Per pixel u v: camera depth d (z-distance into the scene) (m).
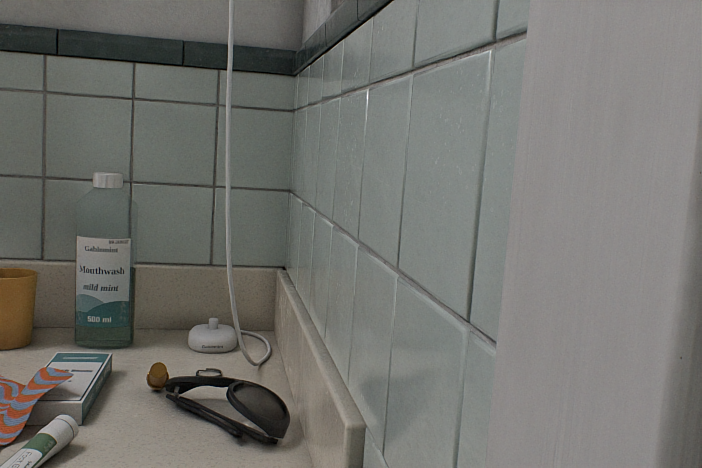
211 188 0.949
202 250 0.958
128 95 0.912
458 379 0.283
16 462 0.528
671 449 0.139
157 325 0.949
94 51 0.893
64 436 0.567
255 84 0.940
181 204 0.944
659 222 0.143
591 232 0.168
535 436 0.193
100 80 0.903
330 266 0.599
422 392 0.329
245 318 0.971
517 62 0.239
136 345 0.873
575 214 0.176
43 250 0.921
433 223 0.323
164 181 0.936
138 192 0.931
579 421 0.170
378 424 0.410
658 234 0.143
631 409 0.150
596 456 0.162
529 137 0.204
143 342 0.888
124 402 0.688
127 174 0.926
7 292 0.808
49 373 0.645
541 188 0.195
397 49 0.402
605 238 0.162
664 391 0.140
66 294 0.921
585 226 0.171
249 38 0.939
